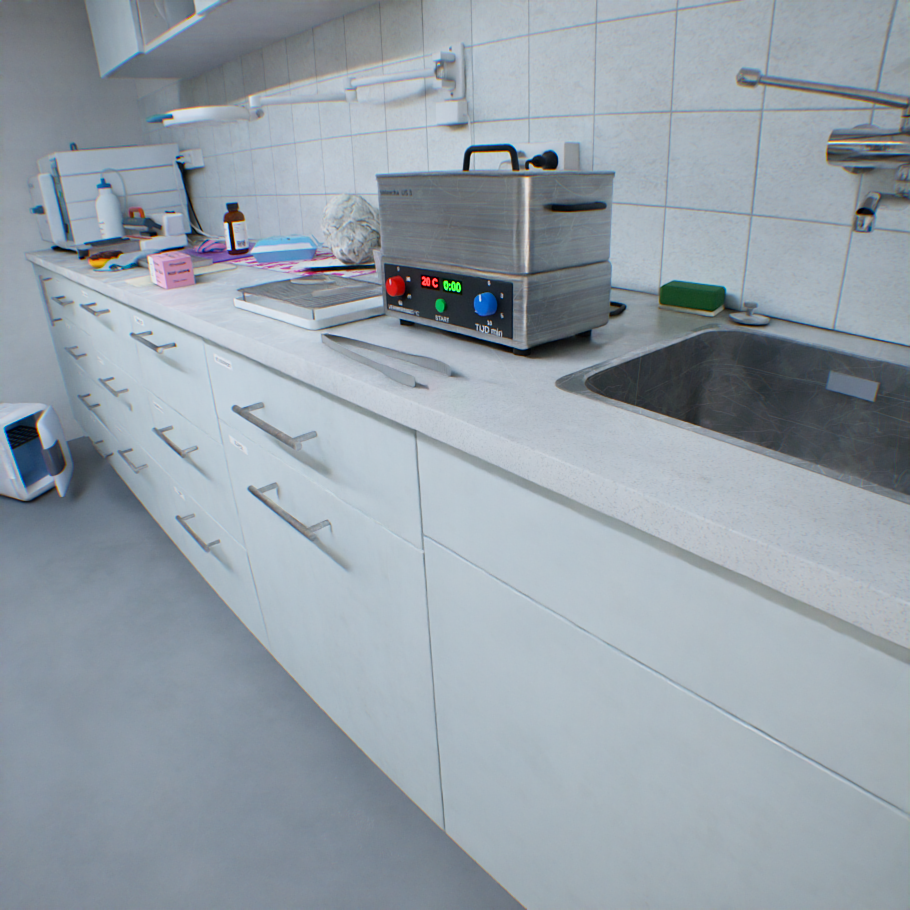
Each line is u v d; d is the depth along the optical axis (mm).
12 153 2281
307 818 1128
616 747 584
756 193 855
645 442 515
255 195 1969
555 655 608
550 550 563
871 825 395
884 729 368
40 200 2132
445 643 765
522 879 846
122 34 1618
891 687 357
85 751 1251
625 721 562
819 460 804
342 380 698
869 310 794
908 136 631
